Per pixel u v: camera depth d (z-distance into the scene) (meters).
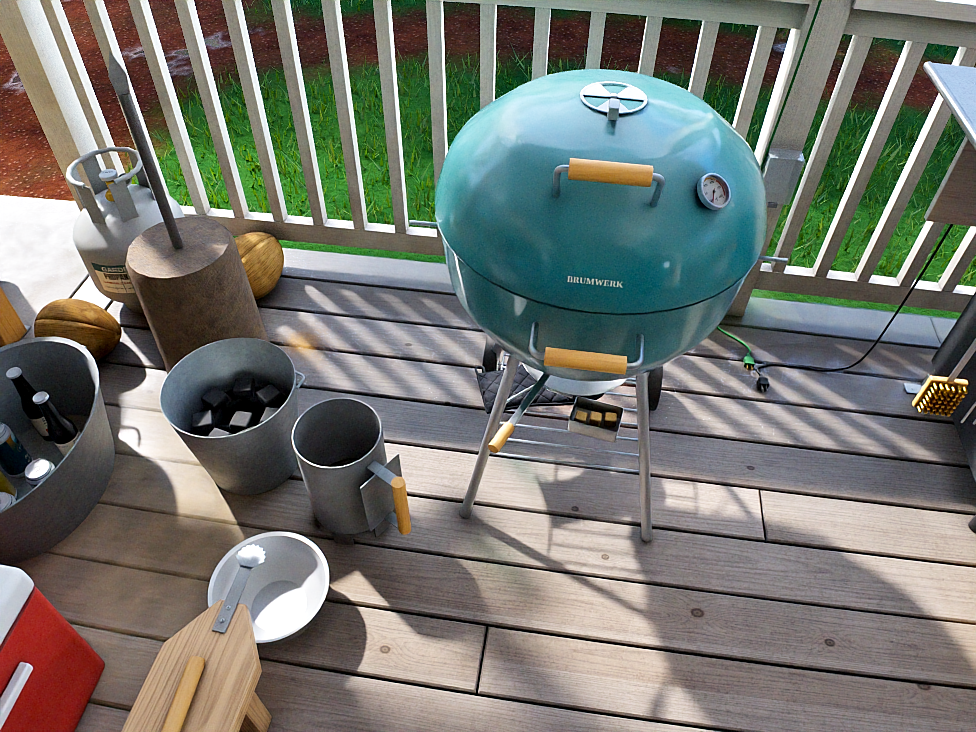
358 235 2.188
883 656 1.453
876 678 1.440
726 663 1.447
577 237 1.020
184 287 1.690
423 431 1.851
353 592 1.546
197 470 1.760
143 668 1.423
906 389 1.960
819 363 2.029
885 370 2.013
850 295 2.072
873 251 1.954
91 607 1.509
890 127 1.695
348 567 1.586
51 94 1.944
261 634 1.464
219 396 1.686
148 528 1.644
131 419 1.865
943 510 1.704
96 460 1.639
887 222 1.882
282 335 2.084
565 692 1.407
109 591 1.536
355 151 1.986
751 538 1.649
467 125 1.215
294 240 2.240
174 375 1.629
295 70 1.825
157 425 1.853
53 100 1.957
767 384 1.941
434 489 1.730
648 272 1.029
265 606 1.517
